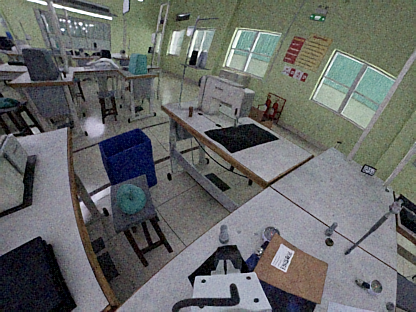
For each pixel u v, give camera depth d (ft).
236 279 0.570
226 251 1.235
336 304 1.375
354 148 4.201
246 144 2.698
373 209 3.082
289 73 9.347
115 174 1.892
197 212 3.795
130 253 2.036
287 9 6.581
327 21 6.587
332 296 1.434
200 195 4.213
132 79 3.156
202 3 6.808
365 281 1.734
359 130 9.769
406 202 3.735
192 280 0.956
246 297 0.476
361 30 6.358
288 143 3.559
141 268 2.038
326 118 10.167
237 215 1.631
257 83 10.461
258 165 2.448
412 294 3.120
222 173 5.302
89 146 2.314
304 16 6.707
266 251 1.434
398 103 8.020
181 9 7.323
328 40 7.353
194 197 4.052
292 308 1.188
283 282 1.322
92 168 2.155
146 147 2.529
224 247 1.257
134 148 2.190
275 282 1.289
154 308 0.638
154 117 5.514
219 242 1.320
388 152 9.365
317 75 8.871
